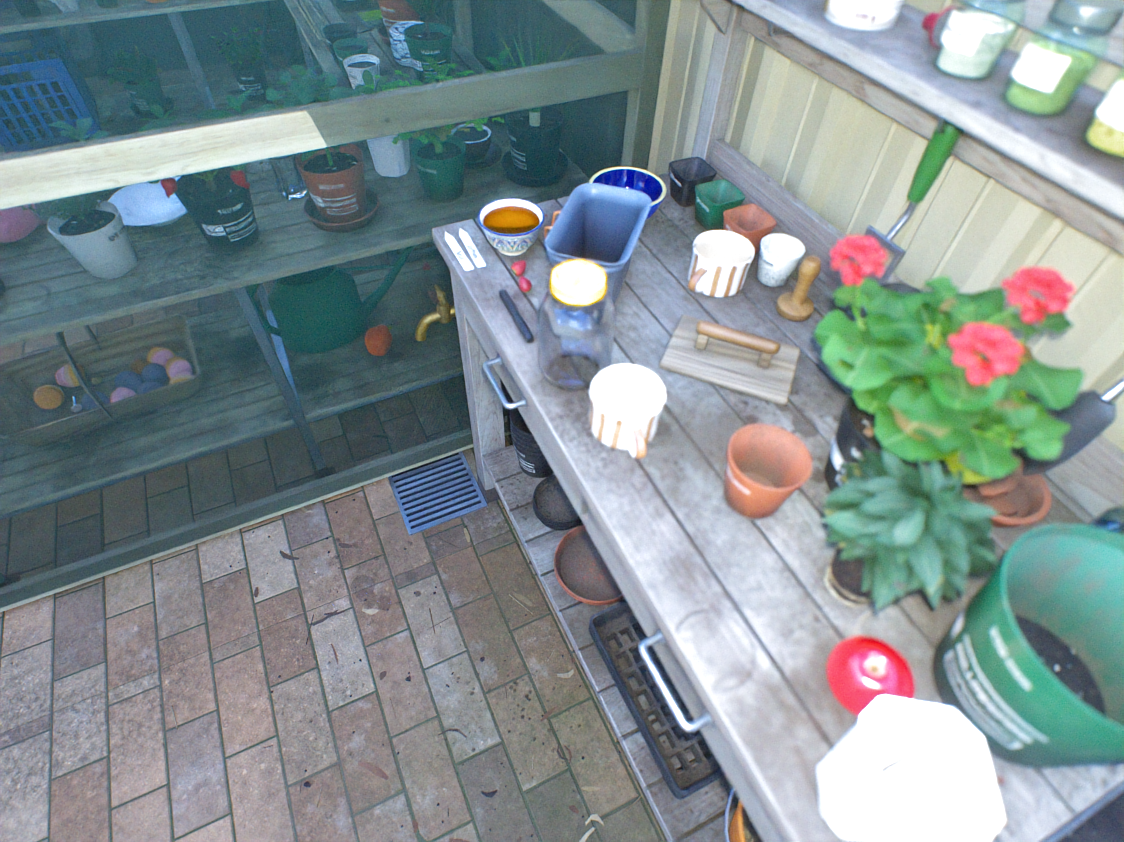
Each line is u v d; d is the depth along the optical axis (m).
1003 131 0.634
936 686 0.688
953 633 0.660
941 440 0.622
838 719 0.670
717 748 0.761
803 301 1.066
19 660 1.543
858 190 1.120
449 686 1.528
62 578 1.594
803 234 1.144
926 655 0.716
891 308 0.691
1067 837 0.656
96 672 1.529
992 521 0.813
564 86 1.241
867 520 0.629
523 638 1.607
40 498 1.491
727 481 0.808
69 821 1.336
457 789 1.391
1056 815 0.619
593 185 1.071
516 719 1.484
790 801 0.621
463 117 1.194
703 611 0.743
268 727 1.460
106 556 1.614
